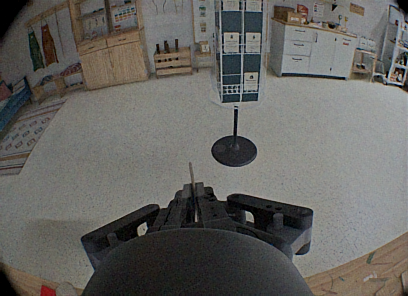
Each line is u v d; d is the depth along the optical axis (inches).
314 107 97.12
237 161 71.31
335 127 85.28
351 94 110.13
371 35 116.17
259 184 65.17
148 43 119.51
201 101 101.88
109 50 106.32
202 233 2.01
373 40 119.05
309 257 46.66
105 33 109.09
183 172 69.85
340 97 106.20
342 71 118.12
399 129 84.86
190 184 7.06
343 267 18.08
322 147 76.11
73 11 85.35
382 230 47.81
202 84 115.69
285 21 100.74
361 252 44.53
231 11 40.50
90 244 3.62
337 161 70.41
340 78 125.22
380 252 18.14
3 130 102.59
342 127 85.30
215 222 3.60
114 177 68.87
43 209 57.73
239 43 46.19
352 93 111.28
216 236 1.98
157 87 116.22
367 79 132.98
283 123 87.46
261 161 72.14
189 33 118.48
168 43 121.48
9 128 103.00
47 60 107.52
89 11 95.65
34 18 83.71
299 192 61.99
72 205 59.91
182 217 4.57
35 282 15.98
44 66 110.55
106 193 63.91
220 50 47.09
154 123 90.38
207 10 108.07
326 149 75.23
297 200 59.96
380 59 130.65
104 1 88.04
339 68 116.63
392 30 108.71
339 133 82.18
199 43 122.63
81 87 120.77
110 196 63.06
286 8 101.45
